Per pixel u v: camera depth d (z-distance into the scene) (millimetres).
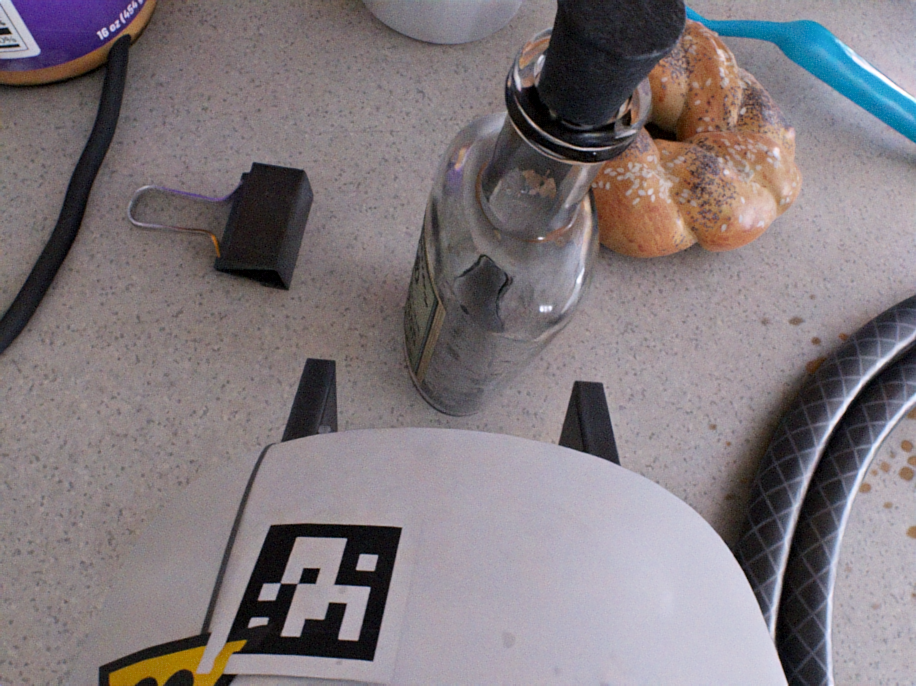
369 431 73
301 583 55
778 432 205
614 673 52
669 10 77
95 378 188
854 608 201
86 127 209
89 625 171
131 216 199
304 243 209
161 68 219
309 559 57
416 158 223
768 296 228
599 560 60
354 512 61
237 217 193
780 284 230
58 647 168
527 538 60
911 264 241
